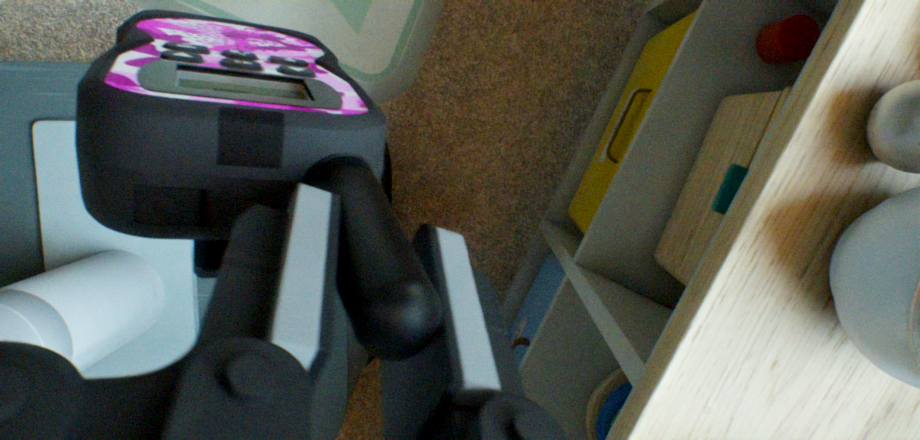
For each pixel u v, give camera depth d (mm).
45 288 482
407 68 882
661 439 315
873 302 252
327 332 68
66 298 487
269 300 74
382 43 874
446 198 918
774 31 532
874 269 253
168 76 110
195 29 157
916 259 236
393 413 87
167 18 162
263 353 60
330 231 85
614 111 827
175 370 60
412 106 896
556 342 608
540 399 617
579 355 611
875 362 268
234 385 54
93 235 604
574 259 603
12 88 591
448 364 74
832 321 307
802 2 563
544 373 613
